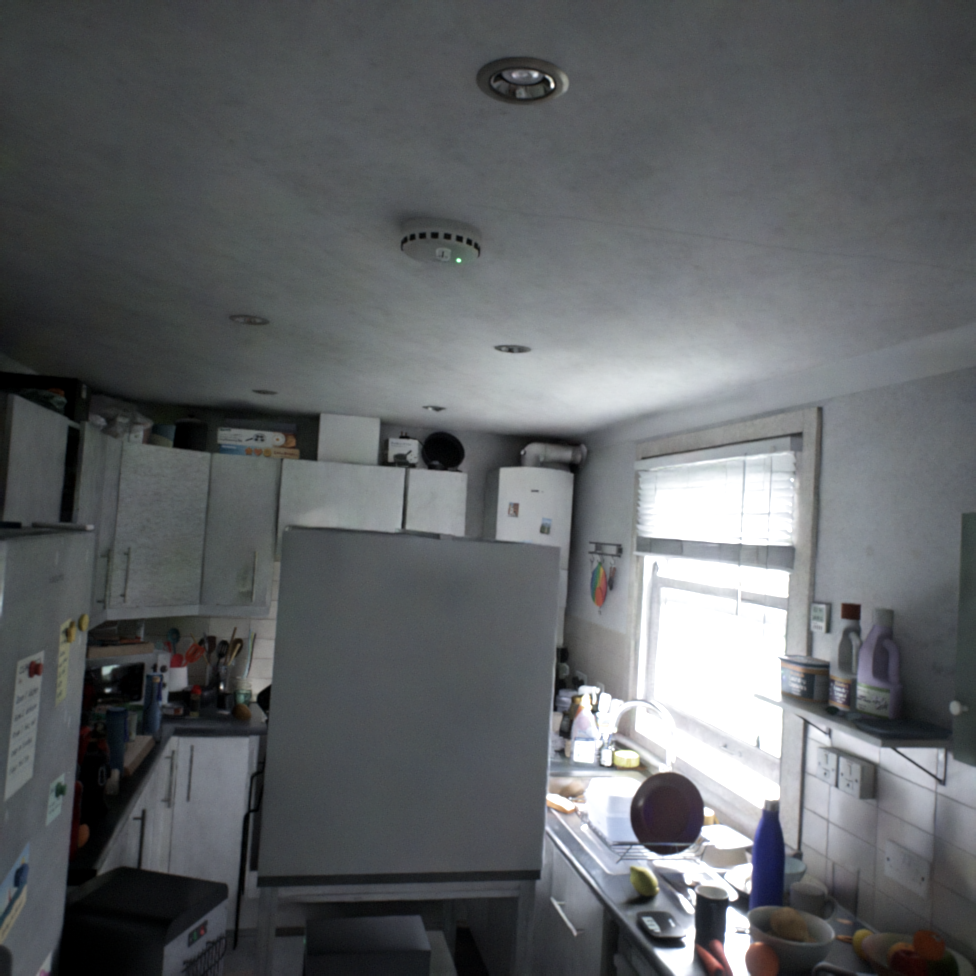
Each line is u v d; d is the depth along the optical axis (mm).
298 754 2322
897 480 2231
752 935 1977
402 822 2376
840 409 2487
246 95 1080
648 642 3747
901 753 1970
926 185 1217
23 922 1474
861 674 2135
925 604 2101
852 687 2171
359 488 4294
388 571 2390
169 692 4225
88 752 2635
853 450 2415
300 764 2323
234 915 3878
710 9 846
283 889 2318
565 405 3546
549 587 2488
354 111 1105
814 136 1094
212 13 907
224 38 953
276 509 4226
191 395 3974
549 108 1065
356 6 878
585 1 846
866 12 835
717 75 965
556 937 2692
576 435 4603
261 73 1024
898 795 2133
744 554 2896
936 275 1605
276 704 2314
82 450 2874
